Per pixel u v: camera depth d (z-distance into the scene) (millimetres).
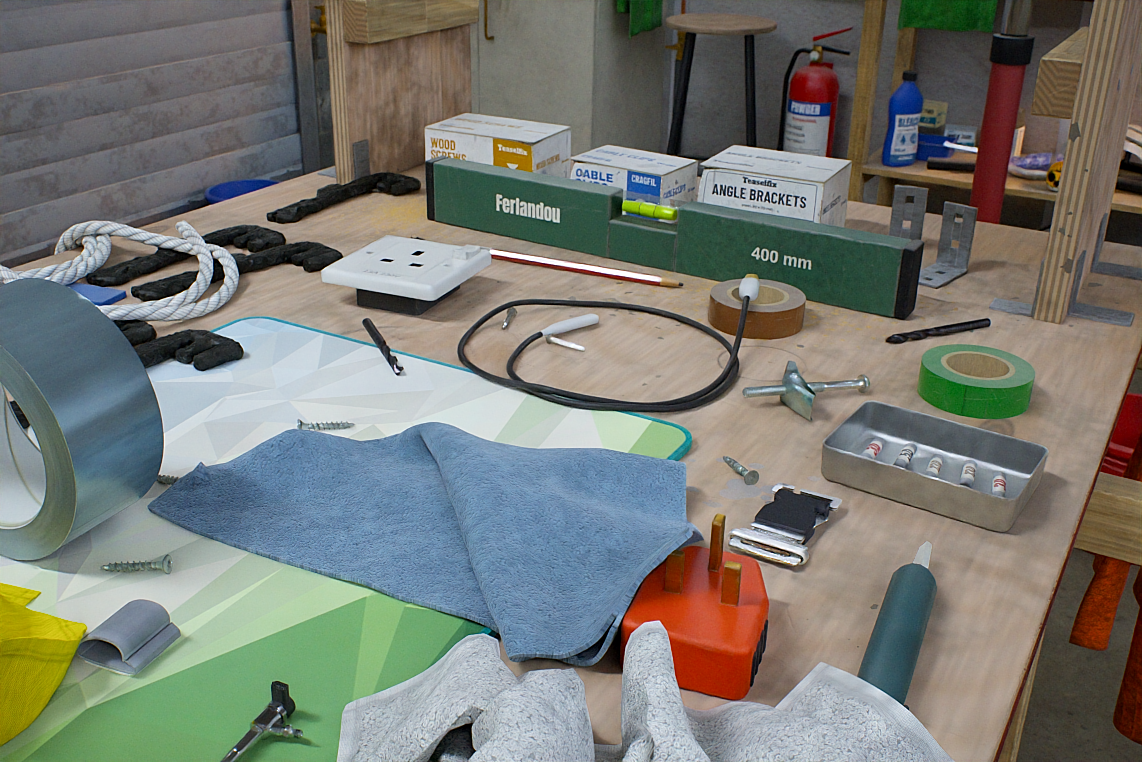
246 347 717
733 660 428
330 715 419
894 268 779
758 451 617
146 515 539
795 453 615
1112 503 656
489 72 3615
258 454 560
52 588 486
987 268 891
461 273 786
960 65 3381
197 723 414
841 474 582
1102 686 1692
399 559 504
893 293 786
